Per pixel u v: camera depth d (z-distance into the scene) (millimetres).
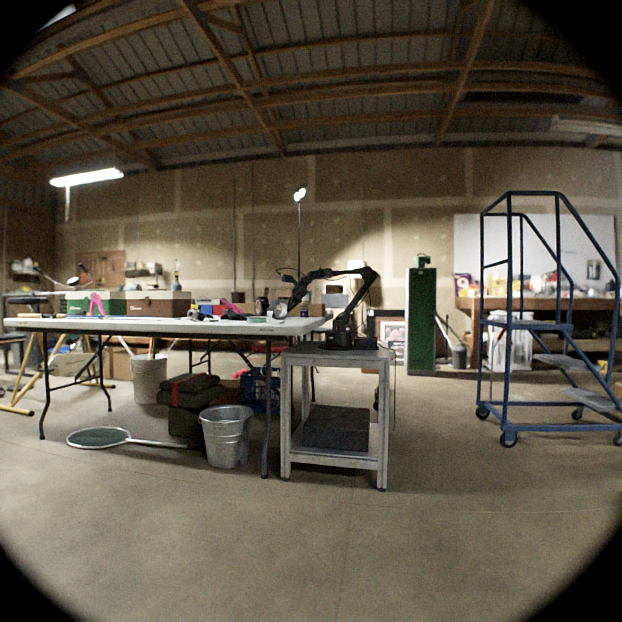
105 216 6114
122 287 5602
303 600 854
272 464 1688
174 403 1957
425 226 4967
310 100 3744
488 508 1257
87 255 6199
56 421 2153
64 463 1581
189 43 3813
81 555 961
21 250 5658
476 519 1193
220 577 934
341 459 1461
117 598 807
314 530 1173
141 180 5928
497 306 3932
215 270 5680
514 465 1599
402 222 5034
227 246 5621
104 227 6125
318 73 3316
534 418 2254
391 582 913
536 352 4696
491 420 2264
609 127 2784
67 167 6218
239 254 5582
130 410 2473
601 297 3660
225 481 1513
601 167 4383
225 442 1612
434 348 3660
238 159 5679
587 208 4464
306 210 5327
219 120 5065
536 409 2445
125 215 6018
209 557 1019
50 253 6299
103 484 1422
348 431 1523
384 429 1420
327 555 1041
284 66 4113
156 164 5817
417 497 1373
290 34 3683
